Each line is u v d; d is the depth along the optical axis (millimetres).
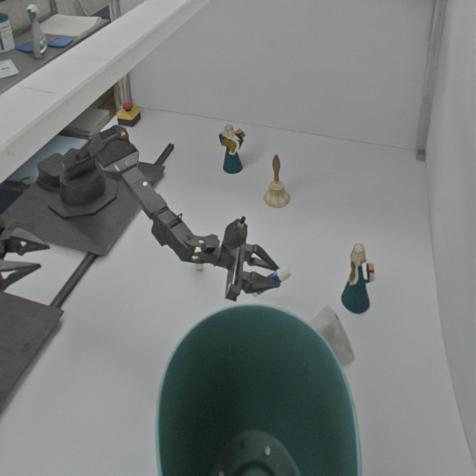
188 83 1845
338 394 756
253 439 868
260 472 830
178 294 1137
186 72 1830
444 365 976
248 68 1731
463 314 845
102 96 3564
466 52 1013
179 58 1817
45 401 947
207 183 1509
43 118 217
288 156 1622
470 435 867
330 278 1162
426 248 1234
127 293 1144
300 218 1354
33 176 2447
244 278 950
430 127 1508
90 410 925
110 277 1189
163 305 1110
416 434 887
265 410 881
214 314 834
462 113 997
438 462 866
